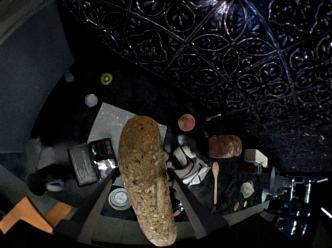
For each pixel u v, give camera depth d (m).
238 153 0.558
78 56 0.323
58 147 0.264
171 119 0.504
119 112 0.396
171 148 0.482
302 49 0.119
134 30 0.258
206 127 0.485
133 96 0.432
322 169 0.727
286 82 0.235
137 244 0.979
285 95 0.279
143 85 0.461
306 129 0.353
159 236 0.115
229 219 1.926
